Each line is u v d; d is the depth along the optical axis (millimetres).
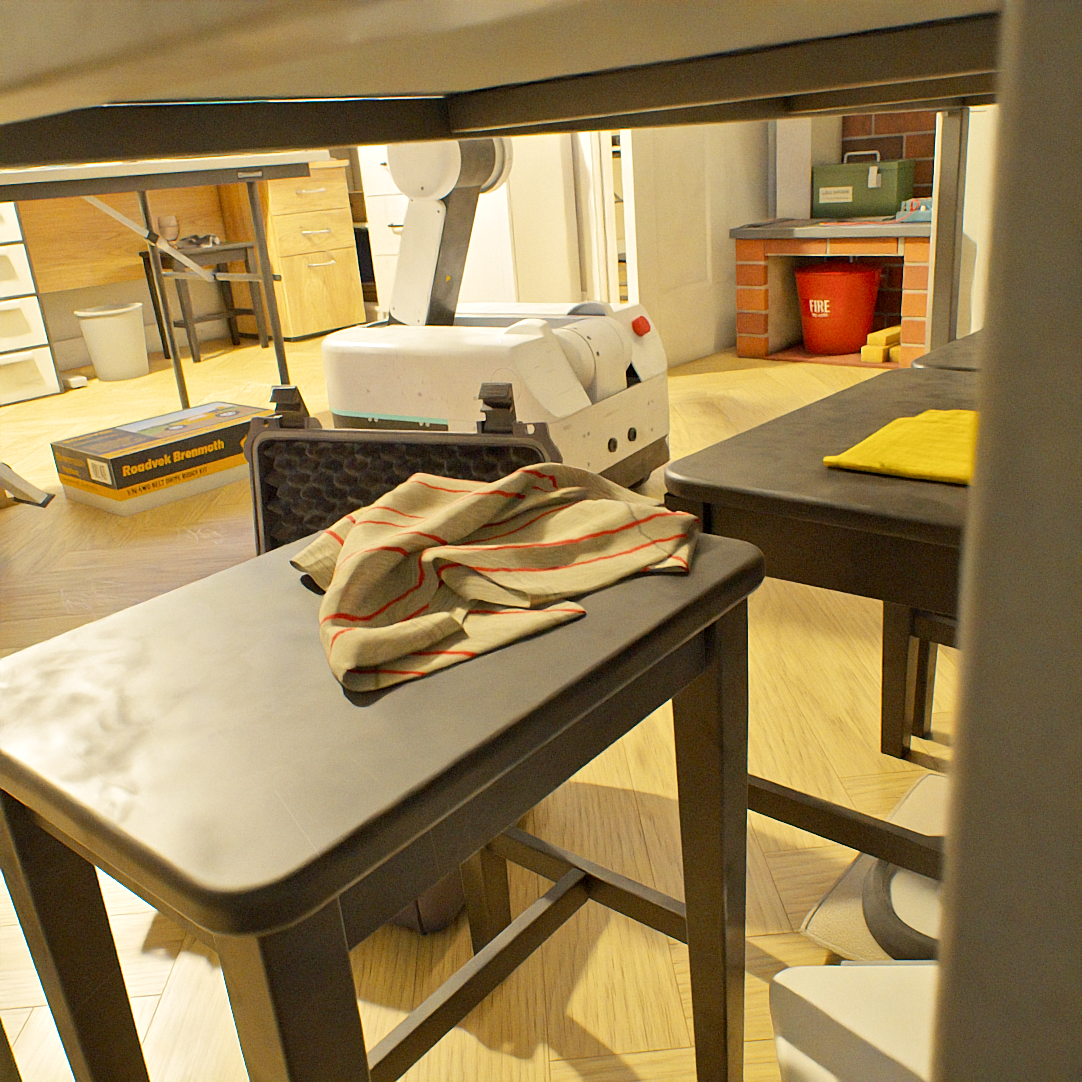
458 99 756
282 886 366
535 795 515
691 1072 808
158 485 2354
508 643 531
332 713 477
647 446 2126
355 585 556
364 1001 904
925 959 822
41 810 443
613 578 595
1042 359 77
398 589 594
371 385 1983
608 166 4284
